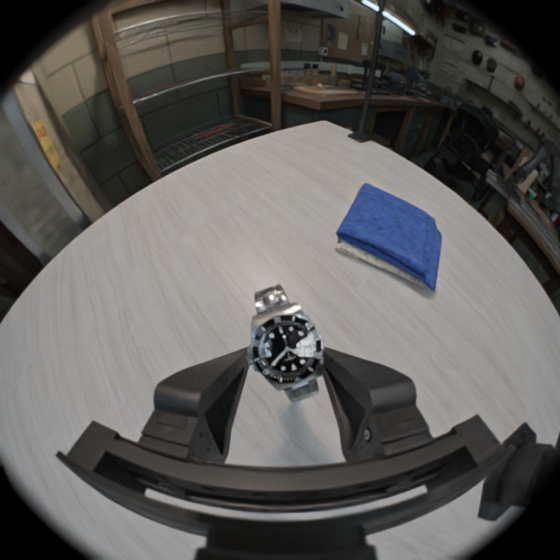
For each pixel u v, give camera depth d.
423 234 0.320
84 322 0.270
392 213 0.345
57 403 0.186
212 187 0.433
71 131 0.465
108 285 0.308
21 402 0.157
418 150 2.122
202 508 0.145
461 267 0.321
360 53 1.034
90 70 0.321
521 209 0.550
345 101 0.730
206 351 0.258
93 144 0.600
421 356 0.245
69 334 0.256
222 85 0.825
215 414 0.090
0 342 0.210
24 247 0.546
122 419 0.199
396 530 0.108
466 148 1.420
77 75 0.291
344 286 0.304
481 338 0.247
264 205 0.395
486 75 0.969
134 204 0.423
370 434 0.056
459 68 1.254
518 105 0.858
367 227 0.323
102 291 0.302
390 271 0.313
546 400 0.139
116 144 0.693
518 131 1.153
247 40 0.649
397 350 0.252
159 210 0.402
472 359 0.231
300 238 0.351
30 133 0.148
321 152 0.515
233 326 0.276
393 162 0.511
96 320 0.273
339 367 0.093
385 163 0.502
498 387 0.196
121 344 0.256
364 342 0.261
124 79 0.313
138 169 0.882
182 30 0.416
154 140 0.831
